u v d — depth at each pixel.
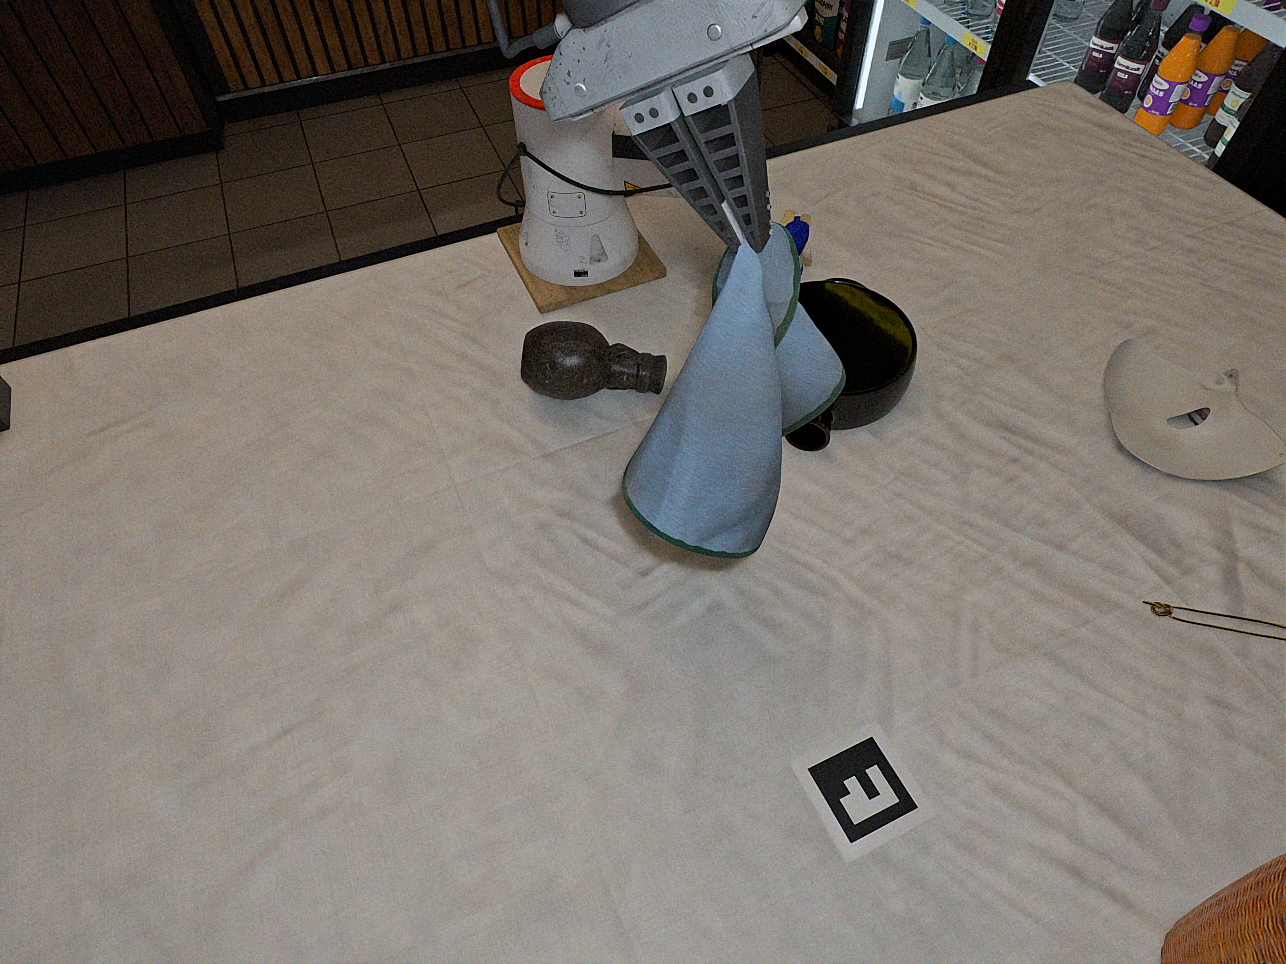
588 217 0.926
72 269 2.452
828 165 1.156
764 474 0.485
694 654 0.702
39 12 2.327
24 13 2.316
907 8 2.231
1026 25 1.688
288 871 0.600
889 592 0.737
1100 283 0.994
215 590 0.746
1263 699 0.672
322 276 1.023
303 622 0.725
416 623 0.723
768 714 0.669
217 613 0.731
